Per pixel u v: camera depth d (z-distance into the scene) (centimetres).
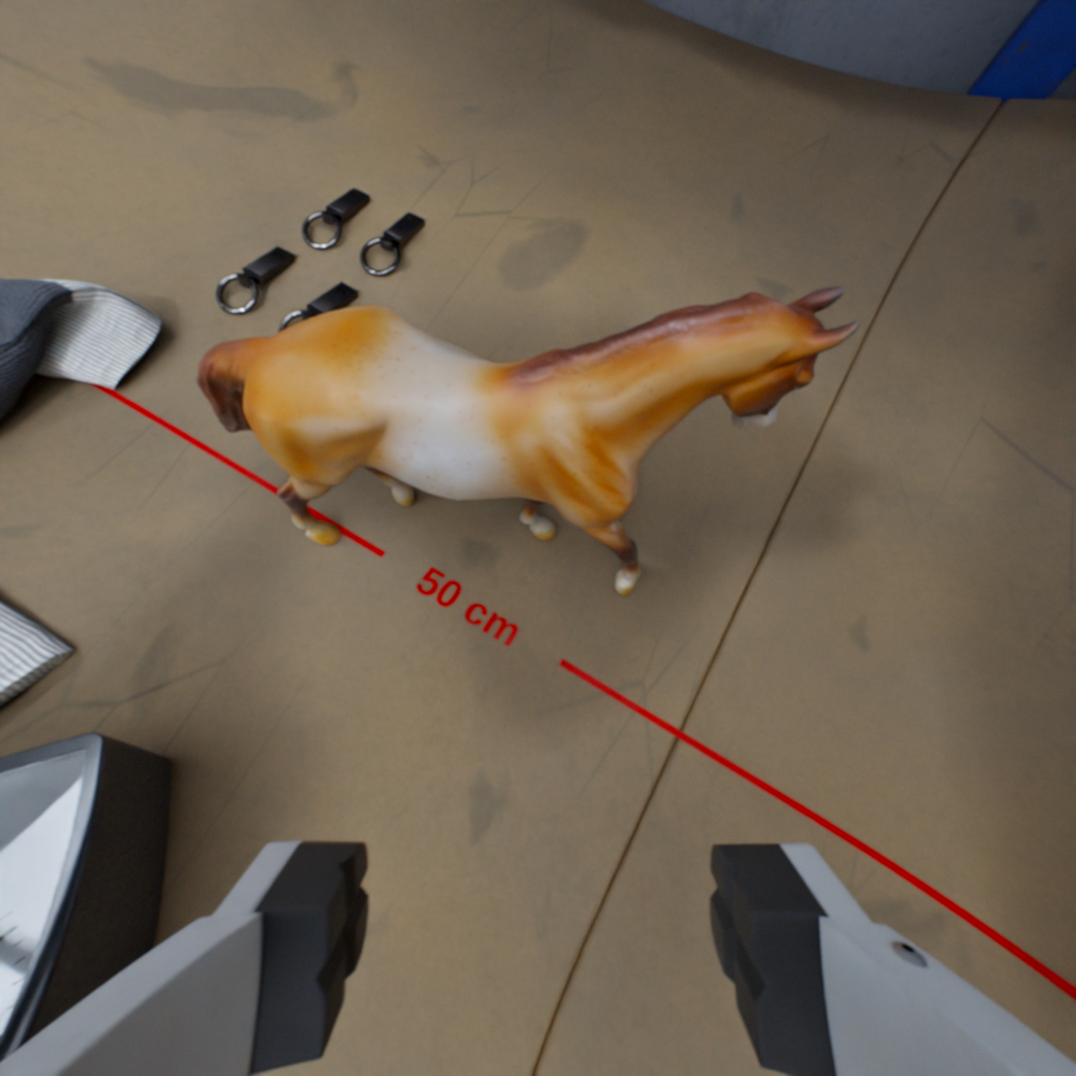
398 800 24.5
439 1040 21.6
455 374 18.4
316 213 37.1
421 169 40.7
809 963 7.9
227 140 40.5
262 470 30.5
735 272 38.1
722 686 27.1
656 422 18.2
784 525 30.7
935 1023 6.9
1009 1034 6.8
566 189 40.6
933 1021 6.9
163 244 36.5
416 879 23.4
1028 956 23.9
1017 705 27.5
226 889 23.0
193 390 32.3
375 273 36.2
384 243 36.2
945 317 37.2
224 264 36.2
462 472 19.1
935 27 49.1
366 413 17.8
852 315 37.0
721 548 30.0
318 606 27.7
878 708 27.1
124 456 30.5
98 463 30.2
